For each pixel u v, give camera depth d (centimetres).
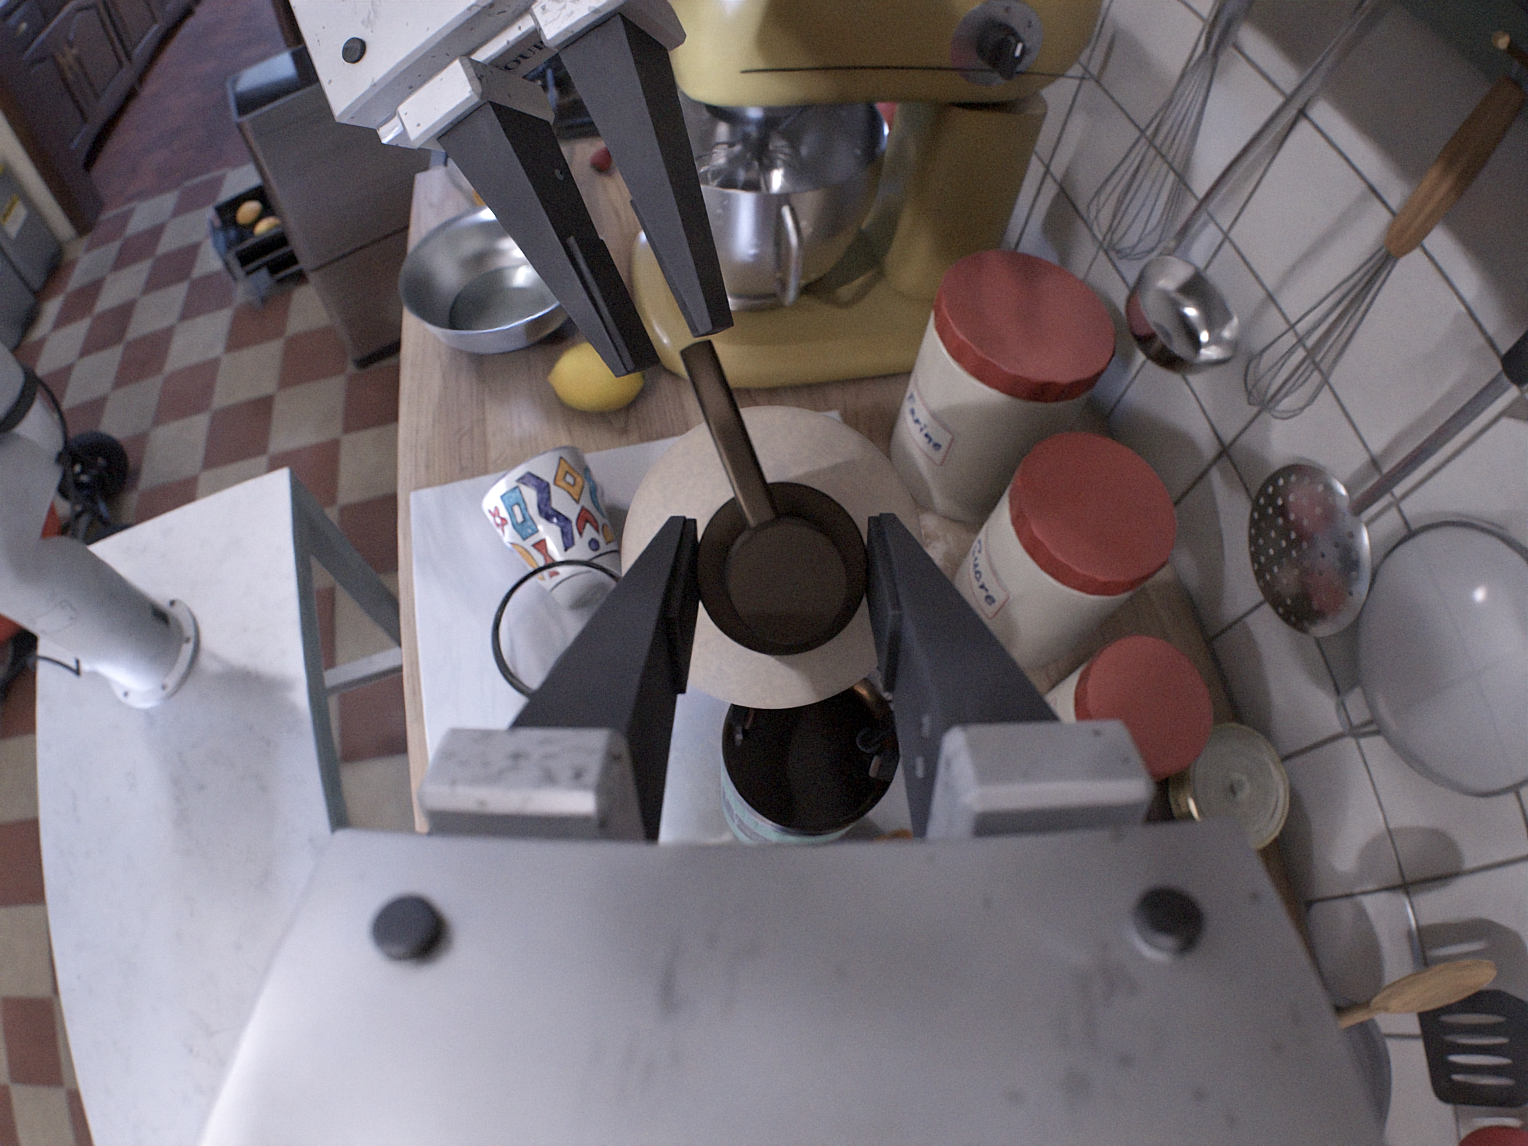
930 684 9.3
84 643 54.9
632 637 10.3
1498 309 27.5
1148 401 59.8
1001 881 6.0
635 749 9.0
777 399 64.3
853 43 41.4
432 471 59.3
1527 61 17.4
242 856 61.3
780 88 43.8
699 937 5.6
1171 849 6.1
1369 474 39.2
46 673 65.7
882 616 12.3
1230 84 40.4
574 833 7.3
